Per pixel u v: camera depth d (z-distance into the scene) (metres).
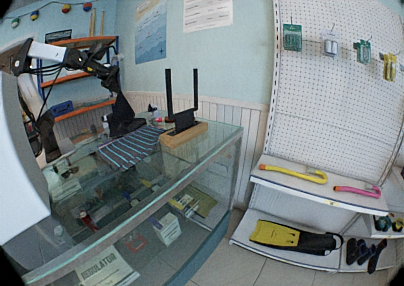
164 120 0.618
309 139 0.682
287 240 0.760
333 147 0.605
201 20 0.822
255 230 0.887
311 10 0.416
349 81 0.451
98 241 0.145
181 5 0.845
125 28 1.316
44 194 0.160
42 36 0.620
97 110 1.693
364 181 0.500
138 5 1.074
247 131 0.953
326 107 0.574
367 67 0.353
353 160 0.537
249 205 1.085
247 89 0.851
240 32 0.729
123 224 0.189
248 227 0.924
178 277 0.438
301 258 0.599
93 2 0.987
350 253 0.427
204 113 1.103
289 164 0.755
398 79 0.217
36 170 0.167
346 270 0.335
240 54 0.789
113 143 0.419
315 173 0.639
